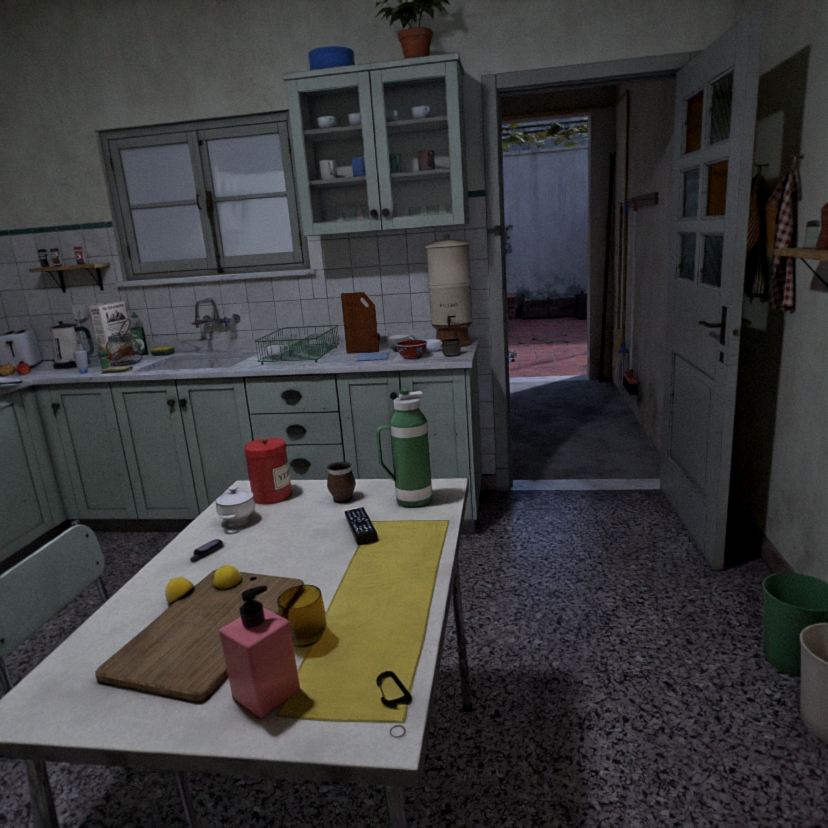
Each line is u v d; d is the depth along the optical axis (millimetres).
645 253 4165
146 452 3147
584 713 1893
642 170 4187
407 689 965
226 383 2966
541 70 2894
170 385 3012
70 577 1530
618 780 1659
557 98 5202
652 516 3097
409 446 1553
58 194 3435
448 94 2724
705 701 1904
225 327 3504
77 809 1693
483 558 2822
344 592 1242
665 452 3241
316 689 979
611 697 1948
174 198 3390
